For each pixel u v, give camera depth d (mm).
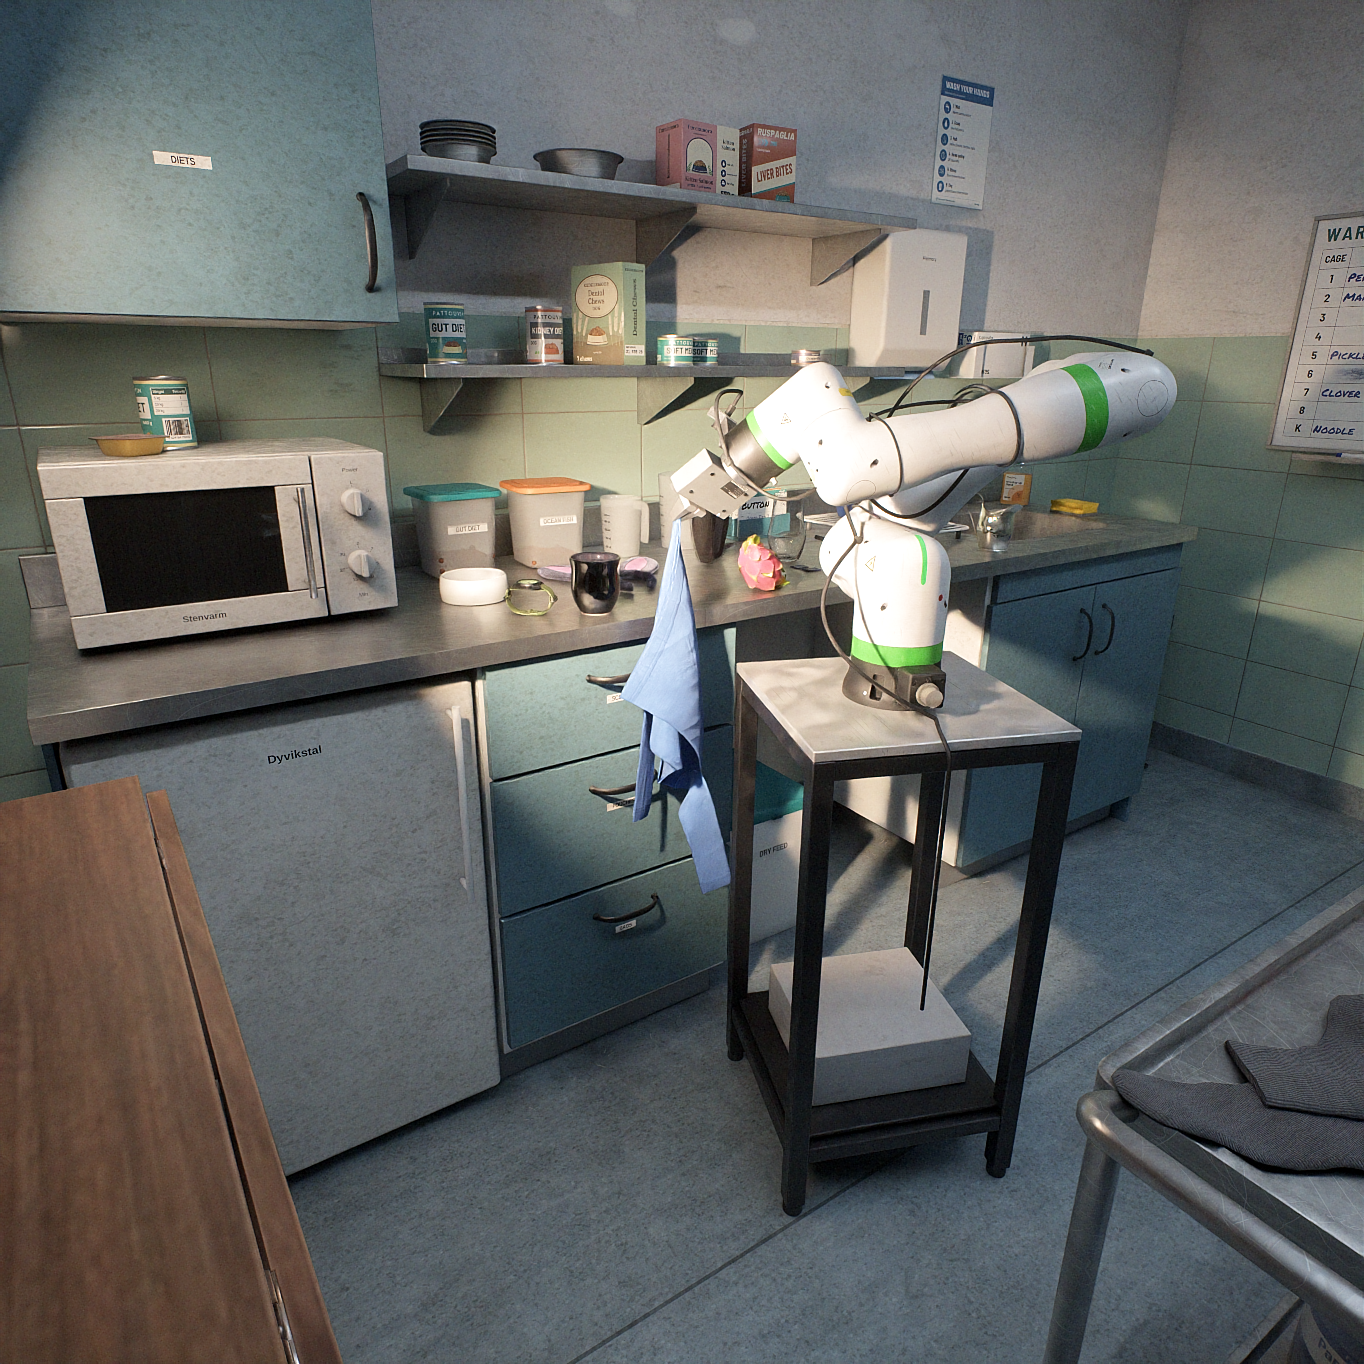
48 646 1356
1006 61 2439
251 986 1364
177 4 1190
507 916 1586
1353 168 2516
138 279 1248
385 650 1348
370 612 1552
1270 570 2874
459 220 1788
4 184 1146
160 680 1215
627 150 1935
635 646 1561
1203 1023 716
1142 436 3137
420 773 1419
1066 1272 704
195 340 1602
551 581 1781
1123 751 2597
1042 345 2837
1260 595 2912
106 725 1129
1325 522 2724
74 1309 377
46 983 574
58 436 1532
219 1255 400
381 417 1811
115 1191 431
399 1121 1582
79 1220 416
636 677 1501
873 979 1654
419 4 1648
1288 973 782
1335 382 2628
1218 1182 579
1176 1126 587
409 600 1632
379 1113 1554
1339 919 834
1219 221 2818
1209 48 2757
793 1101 1394
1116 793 2643
